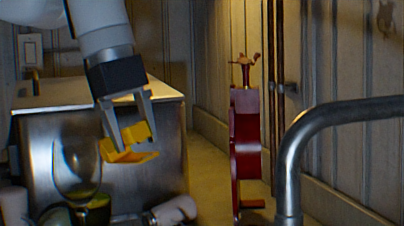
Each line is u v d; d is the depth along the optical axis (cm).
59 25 79.3
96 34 74.1
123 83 75.6
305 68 122.1
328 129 115.7
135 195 120.7
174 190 124.7
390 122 96.0
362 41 100.9
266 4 139.1
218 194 134.6
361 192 105.1
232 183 108.6
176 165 124.3
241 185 141.3
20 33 170.4
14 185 113.6
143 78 77.6
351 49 105.4
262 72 143.6
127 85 76.0
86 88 132.8
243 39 153.6
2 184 136.9
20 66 167.7
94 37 74.2
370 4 98.7
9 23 168.3
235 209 110.4
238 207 114.3
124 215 119.4
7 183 137.9
